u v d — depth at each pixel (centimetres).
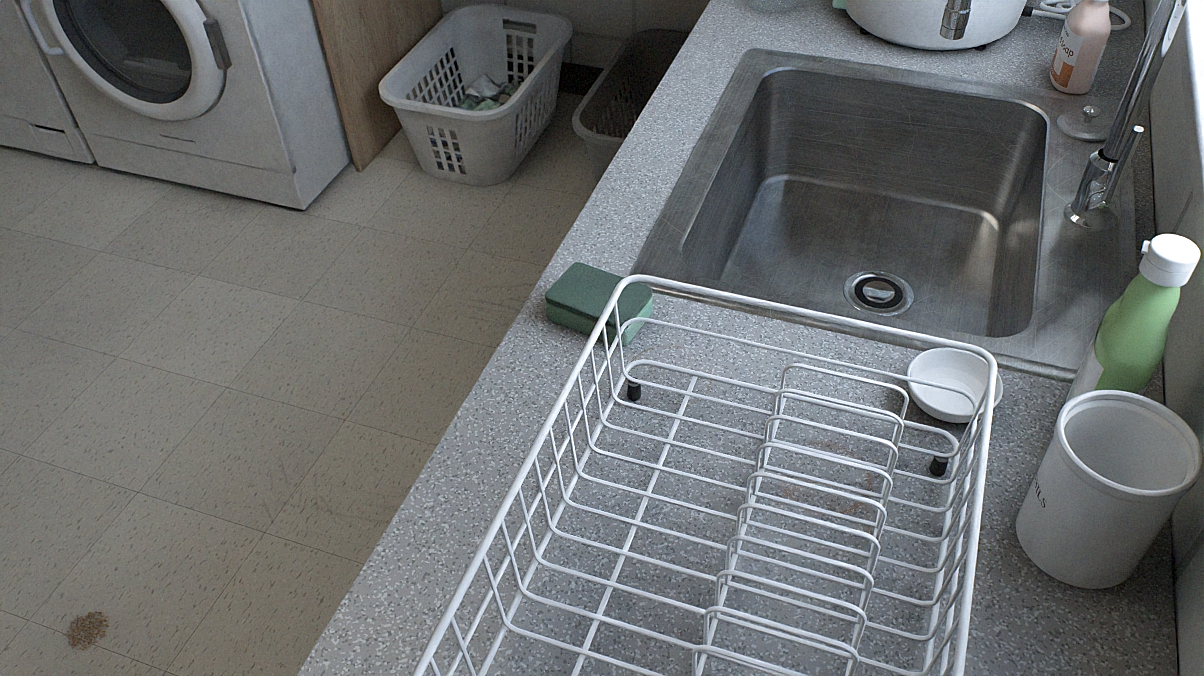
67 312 239.1
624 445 88.6
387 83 260.9
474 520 83.2
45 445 209.2
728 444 88.4
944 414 86.7
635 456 87.7
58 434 211.3
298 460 204.5
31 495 199.8
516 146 281.8
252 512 195.4
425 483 86.1
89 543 191.1
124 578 185.3
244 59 232.4
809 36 141.4
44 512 196.7
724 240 128.8
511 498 69.6
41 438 210.6
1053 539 75.6
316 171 264.0
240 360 225.8
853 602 76.8
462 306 236.9
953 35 100.0
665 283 85.5
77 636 177.0
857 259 132.1
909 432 88.8
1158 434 74.3
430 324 232.7
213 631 177.0
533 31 295.6
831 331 98.3
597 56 293.8
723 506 83.6
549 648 74.7
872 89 133.2
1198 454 70.2
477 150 260.2
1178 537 79.6
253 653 173.7
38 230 262.7
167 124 257.5
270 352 227.4
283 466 203.5
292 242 256.2
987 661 73.1
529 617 76.6
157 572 186.1
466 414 91.7
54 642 176.2
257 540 190.6
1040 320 98.3
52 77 262.0
